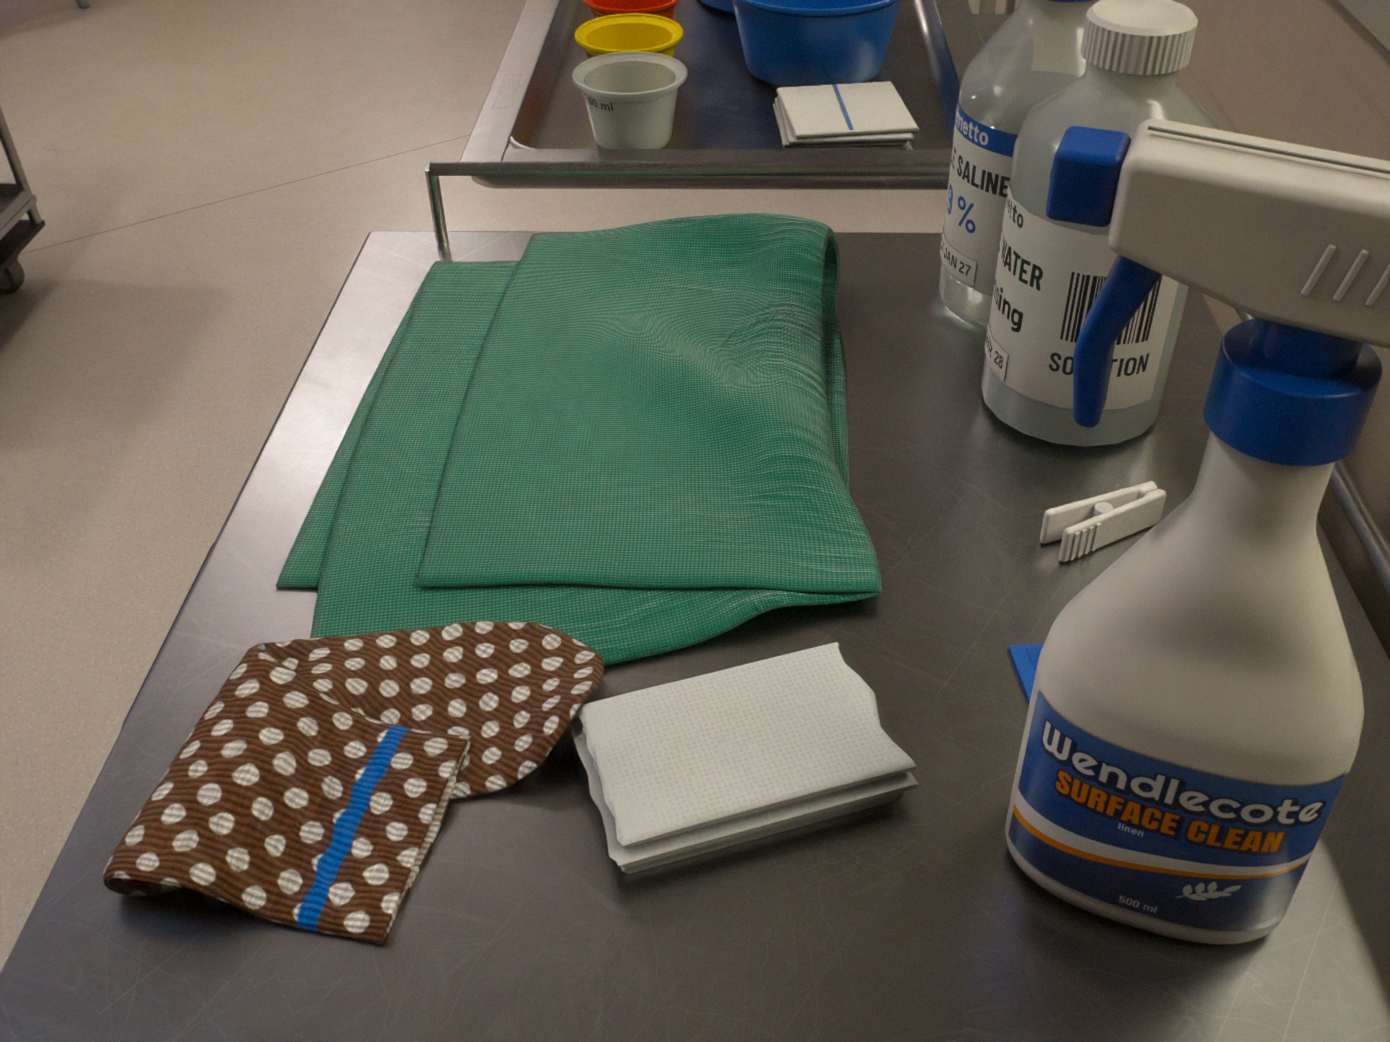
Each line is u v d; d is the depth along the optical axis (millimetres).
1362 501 463
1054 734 355
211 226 2680
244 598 500
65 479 2028
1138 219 271
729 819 399
